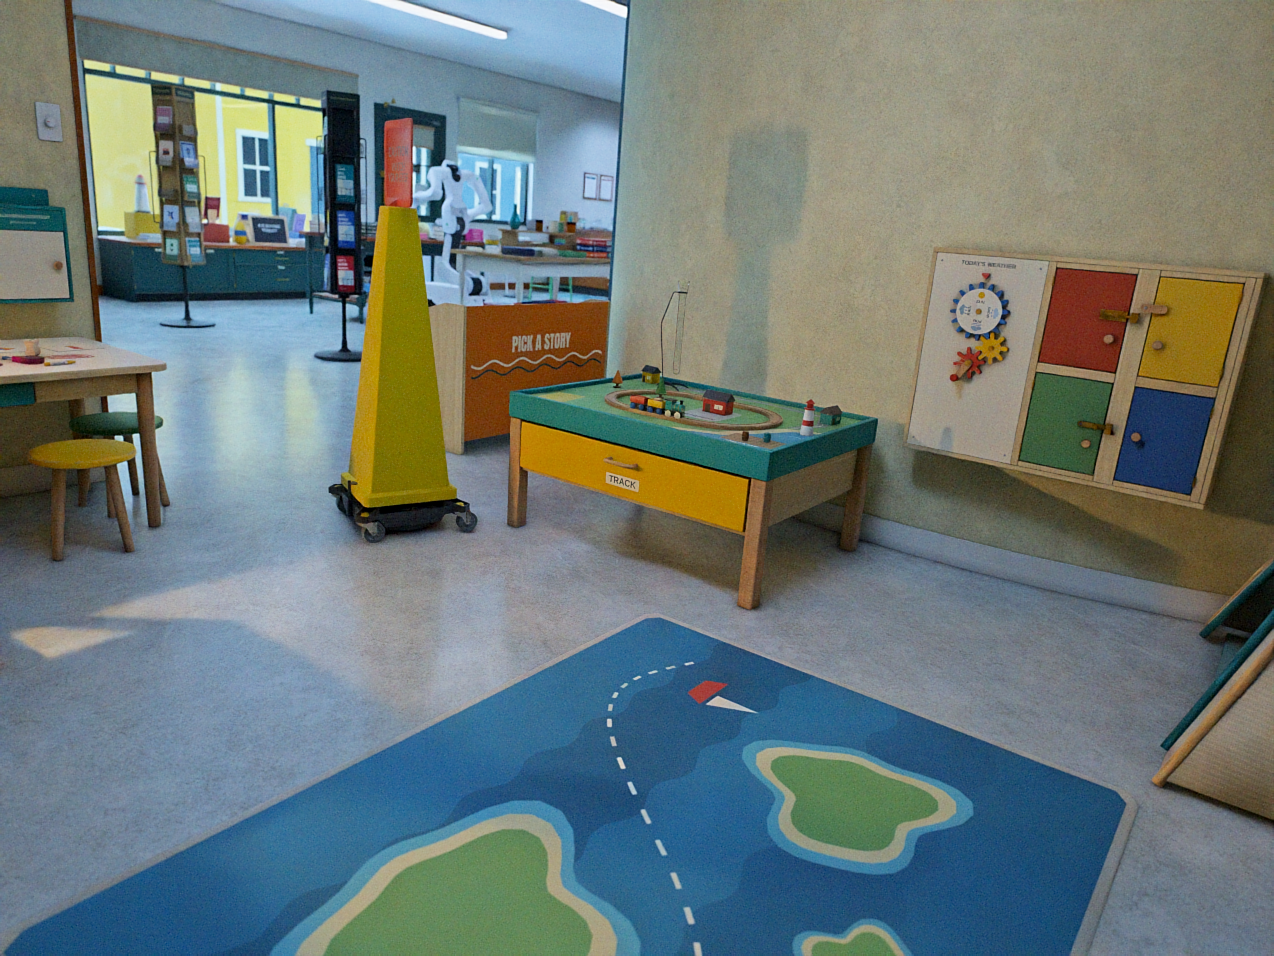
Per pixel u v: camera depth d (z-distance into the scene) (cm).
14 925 129.0
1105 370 257.6
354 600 244.1
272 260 921.4
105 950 126.0
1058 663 239.5
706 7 357.2
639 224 426.8
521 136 1244.4
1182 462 250.1
